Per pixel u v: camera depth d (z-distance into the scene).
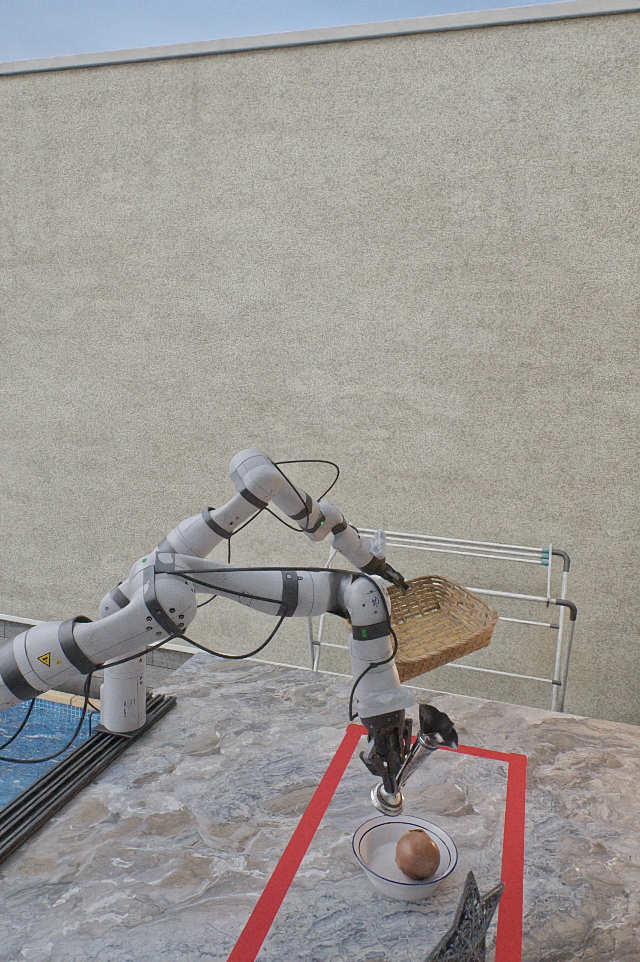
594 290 2.600
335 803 1.394
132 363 3.236
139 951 1.023
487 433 2.792
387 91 2.724
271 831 1.302
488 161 2.648
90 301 3.257
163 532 3.314
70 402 3.369
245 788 1.431
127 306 3.202
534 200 2.619
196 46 2.910
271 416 3.063
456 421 2.823
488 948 1.056
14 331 3.409
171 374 3.183
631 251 2.545
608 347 2.613
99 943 1.034
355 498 2.999
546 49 2.536
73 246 3.243
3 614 3.680
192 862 1.211
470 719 1.762
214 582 1.046
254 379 3.063
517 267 2.670
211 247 3.037
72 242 3.242
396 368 2.866
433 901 1.146
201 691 1.849
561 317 2.648
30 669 0.973
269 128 2.885
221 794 1.407
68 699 3.602
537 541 2.792
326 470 3.021
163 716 1.709
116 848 1.238
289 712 1.757
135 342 3.215
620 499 2.676
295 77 2.824
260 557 3.177
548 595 2.331
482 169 2.659
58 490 3.463
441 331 2.790
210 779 1.457
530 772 1.535
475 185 2.674
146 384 3.229
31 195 3.273
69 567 3.509
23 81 3.201
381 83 2.726
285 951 1.035
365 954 1.035
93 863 1.198
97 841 1.254
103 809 1.344
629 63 2.463
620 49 2.465
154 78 3.007
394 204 2.776
